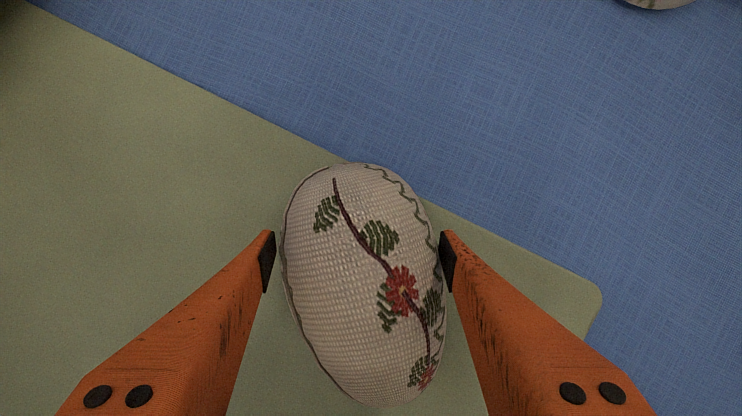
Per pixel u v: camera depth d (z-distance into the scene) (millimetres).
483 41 174
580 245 175
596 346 176
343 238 120
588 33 172
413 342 125
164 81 180
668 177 173
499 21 174
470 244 175
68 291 185
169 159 181
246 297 109
